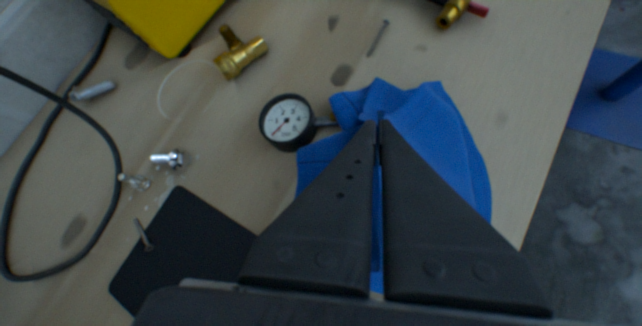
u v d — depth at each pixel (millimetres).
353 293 63
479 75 257
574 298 743
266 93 305
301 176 258
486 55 262
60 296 276
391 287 61
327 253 67
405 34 291
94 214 301
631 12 973
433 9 294
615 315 714
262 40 308
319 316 51
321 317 51
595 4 256
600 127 865
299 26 328
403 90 259
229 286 69
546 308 53
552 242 797
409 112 215
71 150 342
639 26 950
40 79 375
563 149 873
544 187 848
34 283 288
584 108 894
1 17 324
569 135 882
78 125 355
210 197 276
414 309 59
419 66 274
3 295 291
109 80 355
